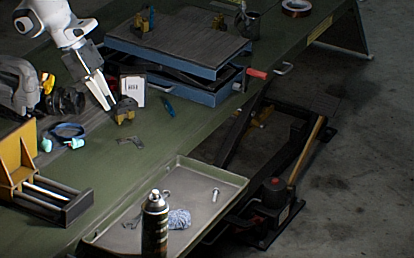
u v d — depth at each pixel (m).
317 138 3.965
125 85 3.008
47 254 2.455
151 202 2.409
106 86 2.852
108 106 2.837
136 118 3.001
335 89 4.316
